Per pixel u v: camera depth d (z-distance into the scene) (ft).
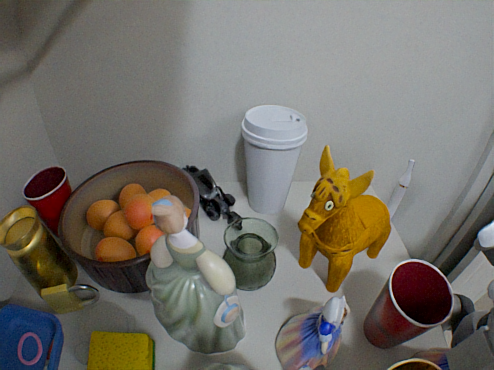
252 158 1.161
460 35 0.991
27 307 0.830
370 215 0.963
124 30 0.964
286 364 0.752
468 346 0.347
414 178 1.676
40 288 0.824
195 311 0.658
